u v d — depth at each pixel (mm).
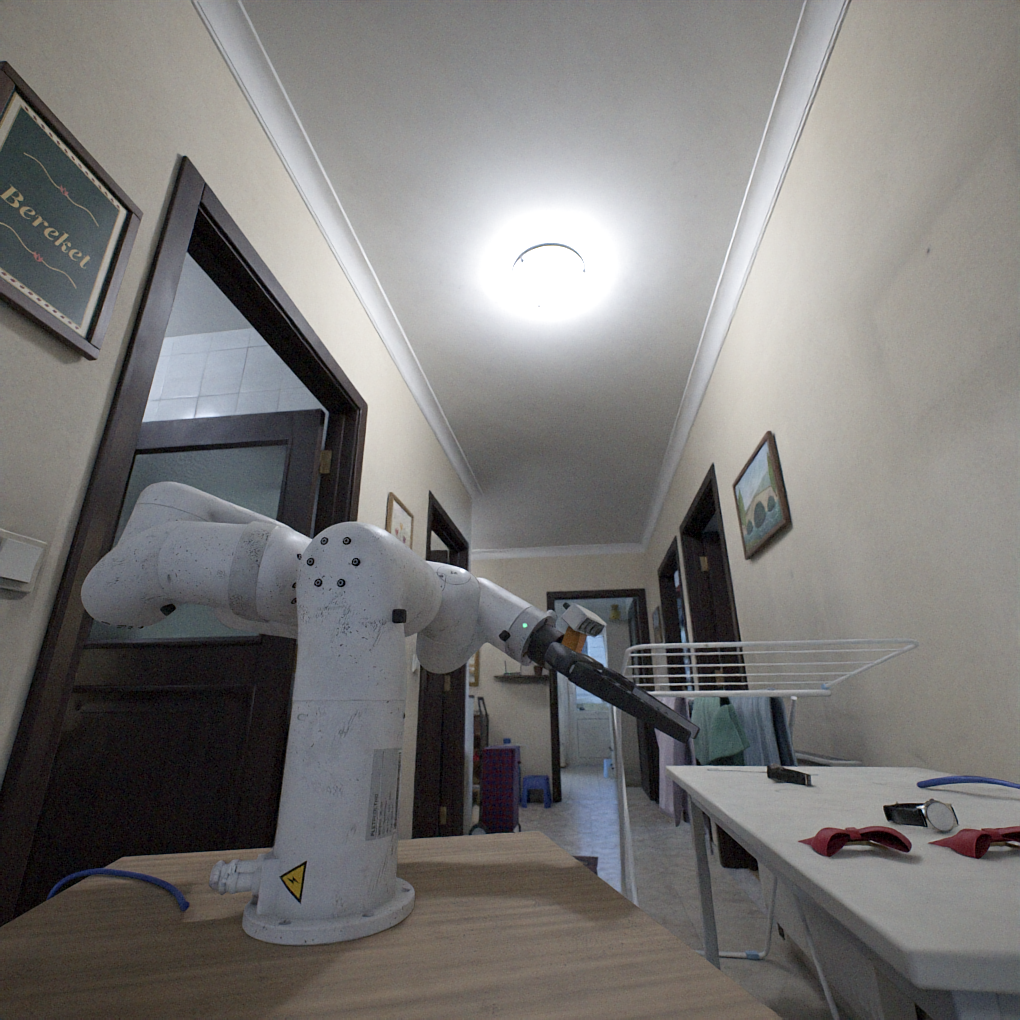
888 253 1187
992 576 938
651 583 5496
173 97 1196
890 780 961
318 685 418
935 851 494
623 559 5830
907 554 1178
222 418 2138
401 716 445
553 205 1888
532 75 1499
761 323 1987
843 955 1383
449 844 601
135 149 1081
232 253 1387
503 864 523
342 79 1504
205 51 1315
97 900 433
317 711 411
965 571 1003
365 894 380
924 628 1133
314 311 1811
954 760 1062
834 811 684
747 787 891
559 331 2521
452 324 2470
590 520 5079
